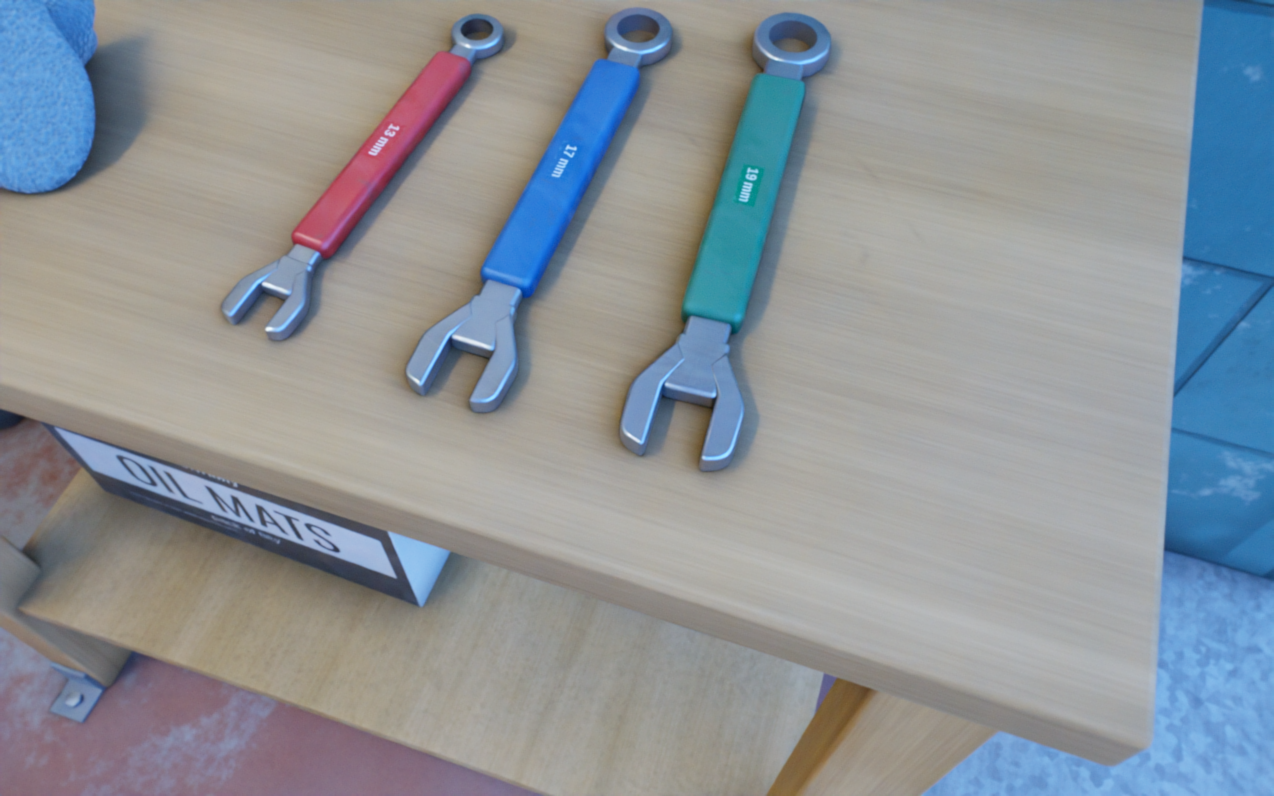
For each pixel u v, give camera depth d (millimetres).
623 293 391
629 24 470
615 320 384
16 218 407
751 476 350
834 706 499
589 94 433
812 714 886
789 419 362
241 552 961
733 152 415
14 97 408
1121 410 365
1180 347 940
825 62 459
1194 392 981
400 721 879
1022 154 433
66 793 1055
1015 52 467
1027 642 319
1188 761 1084
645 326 383
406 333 380
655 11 467
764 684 900
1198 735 1098
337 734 1087
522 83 453
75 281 391
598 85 436
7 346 375
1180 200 419
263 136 434
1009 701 311
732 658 912
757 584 329
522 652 912
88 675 1075
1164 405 367
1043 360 377
